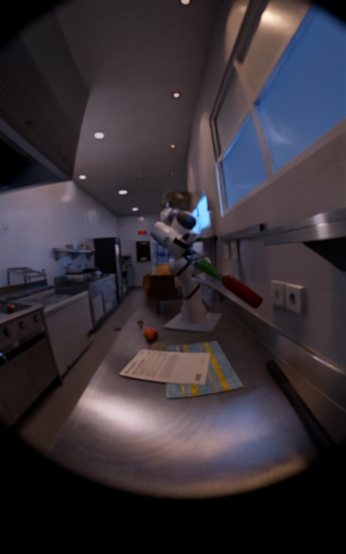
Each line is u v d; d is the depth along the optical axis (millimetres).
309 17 200
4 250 1576
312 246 316
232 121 1053
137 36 912
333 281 366
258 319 756
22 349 914
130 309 4312
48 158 994
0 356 612
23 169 1346
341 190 330
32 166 1358
